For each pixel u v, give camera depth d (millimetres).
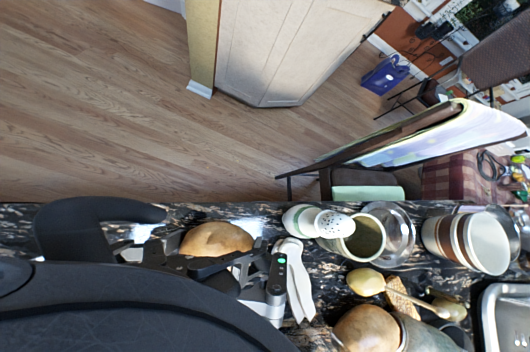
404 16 1950
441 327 325
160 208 52
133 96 1062
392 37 2162
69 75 965
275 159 1334
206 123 1195
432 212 423
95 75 1012
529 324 344
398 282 315
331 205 315
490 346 352
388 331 230
